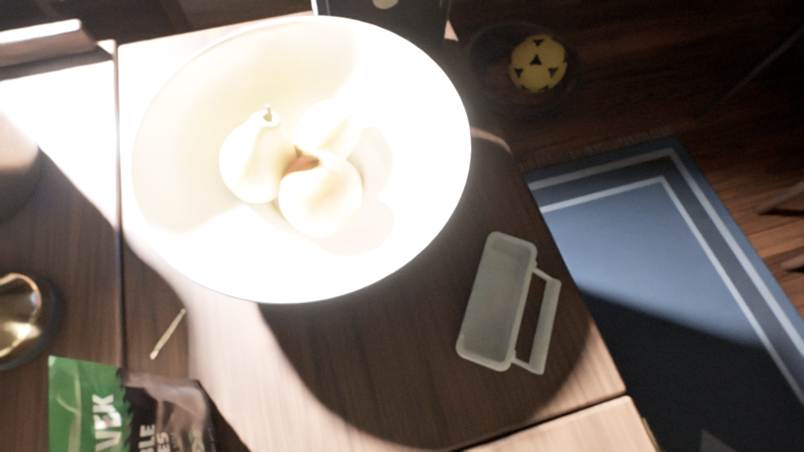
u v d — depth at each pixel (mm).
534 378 370
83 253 412
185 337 380
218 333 382
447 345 381
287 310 392
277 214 415
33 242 416
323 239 401
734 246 1374
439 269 411
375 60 434
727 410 1167
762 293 1309
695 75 1691
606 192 1452
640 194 1450
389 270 310
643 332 1253
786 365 1220
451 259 416
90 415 228
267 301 299
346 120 403
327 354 376
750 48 1760
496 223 433
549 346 382
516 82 1541
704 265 1345
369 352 377
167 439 274
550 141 1545
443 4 477
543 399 363
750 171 1504
